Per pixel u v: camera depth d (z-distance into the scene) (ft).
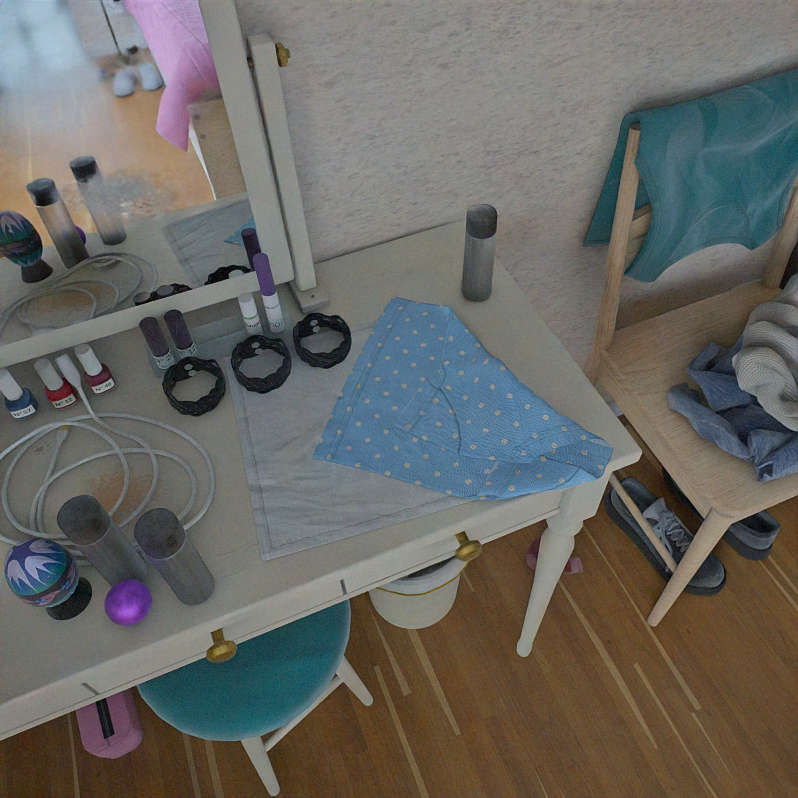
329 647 3.180
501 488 2.458
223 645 2.403
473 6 2.686
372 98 2.805
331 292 3.144
